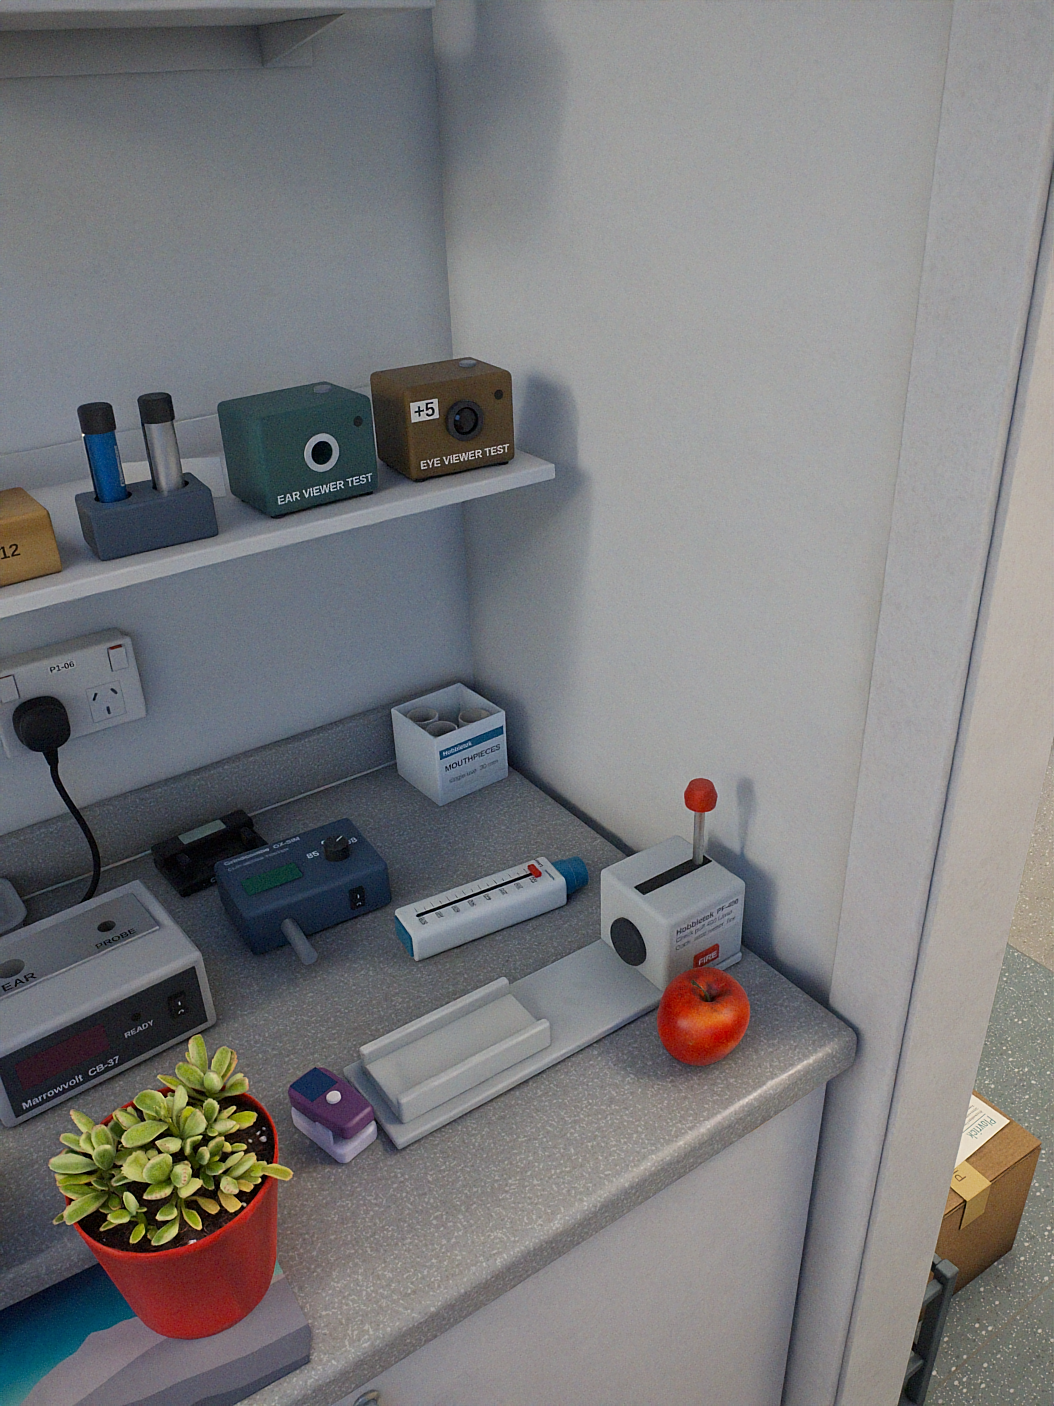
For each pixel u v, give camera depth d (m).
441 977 0.882
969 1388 1.463
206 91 0.833
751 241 0.702
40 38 0.757
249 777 1.067
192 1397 0.600
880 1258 0.937
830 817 0.803
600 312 0.844
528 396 0.956
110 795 1.011
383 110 0.913
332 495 0.809
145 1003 0.789
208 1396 0.600
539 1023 0.792
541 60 0.812
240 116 0.853
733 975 0.873
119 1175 0.585
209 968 0.898
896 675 0.696
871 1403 1.078
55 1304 0.649
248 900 0.899
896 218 0.612
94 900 0.859
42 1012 0.756
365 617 1.093
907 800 0.720
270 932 0.901
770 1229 0.908
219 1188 0.609
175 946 0.811
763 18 0.643
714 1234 0.855
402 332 0.999
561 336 0.893
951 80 0.549
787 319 0.697
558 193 0.842
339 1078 0.753
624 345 0.833
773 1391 1.054
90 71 0.782
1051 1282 1.588
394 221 0.955
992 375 0.580
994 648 0.658
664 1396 0.919
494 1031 0.802
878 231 0.624
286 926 0.898
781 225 0.679
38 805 0.976
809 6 0.615
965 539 0.624
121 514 0.724
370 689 1.129
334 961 0.901
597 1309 0.797
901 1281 0.989
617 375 0.850
